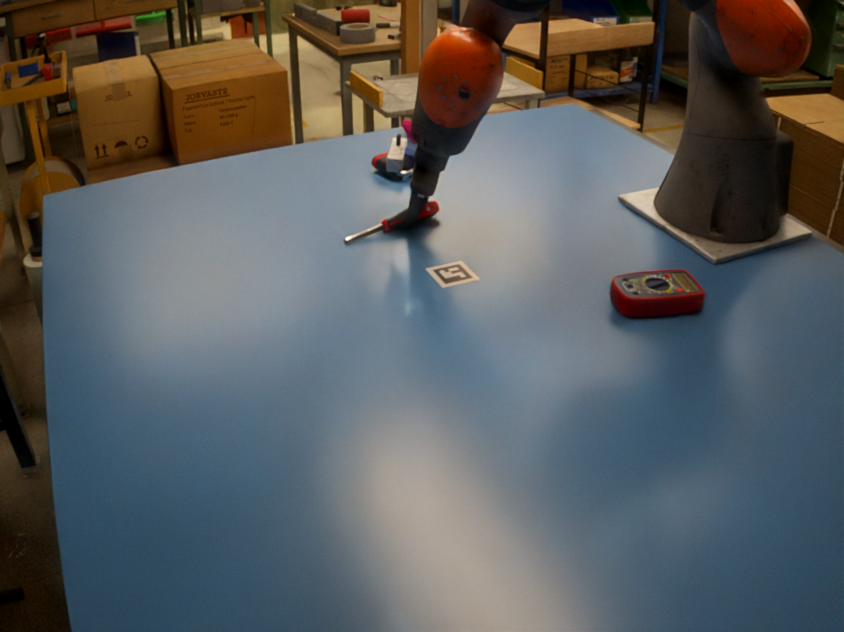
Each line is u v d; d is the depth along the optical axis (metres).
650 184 1.464
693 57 1.212
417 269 1.175
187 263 1.195
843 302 1.094
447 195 1.408
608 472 0.803
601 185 1.455
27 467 1.818
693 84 1.222
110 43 4.001
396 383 0.938
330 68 5.072
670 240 1.262
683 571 0.683
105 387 0.925
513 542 0.724
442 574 0.691
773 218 1.247
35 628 1.417
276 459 0.823
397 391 0.925
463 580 0.685
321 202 1.384
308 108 4.311
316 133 3.941
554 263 1.192
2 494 1.751
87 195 1.437
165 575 0.681
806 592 0.645
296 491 0.782
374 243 1.248
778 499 0.755
